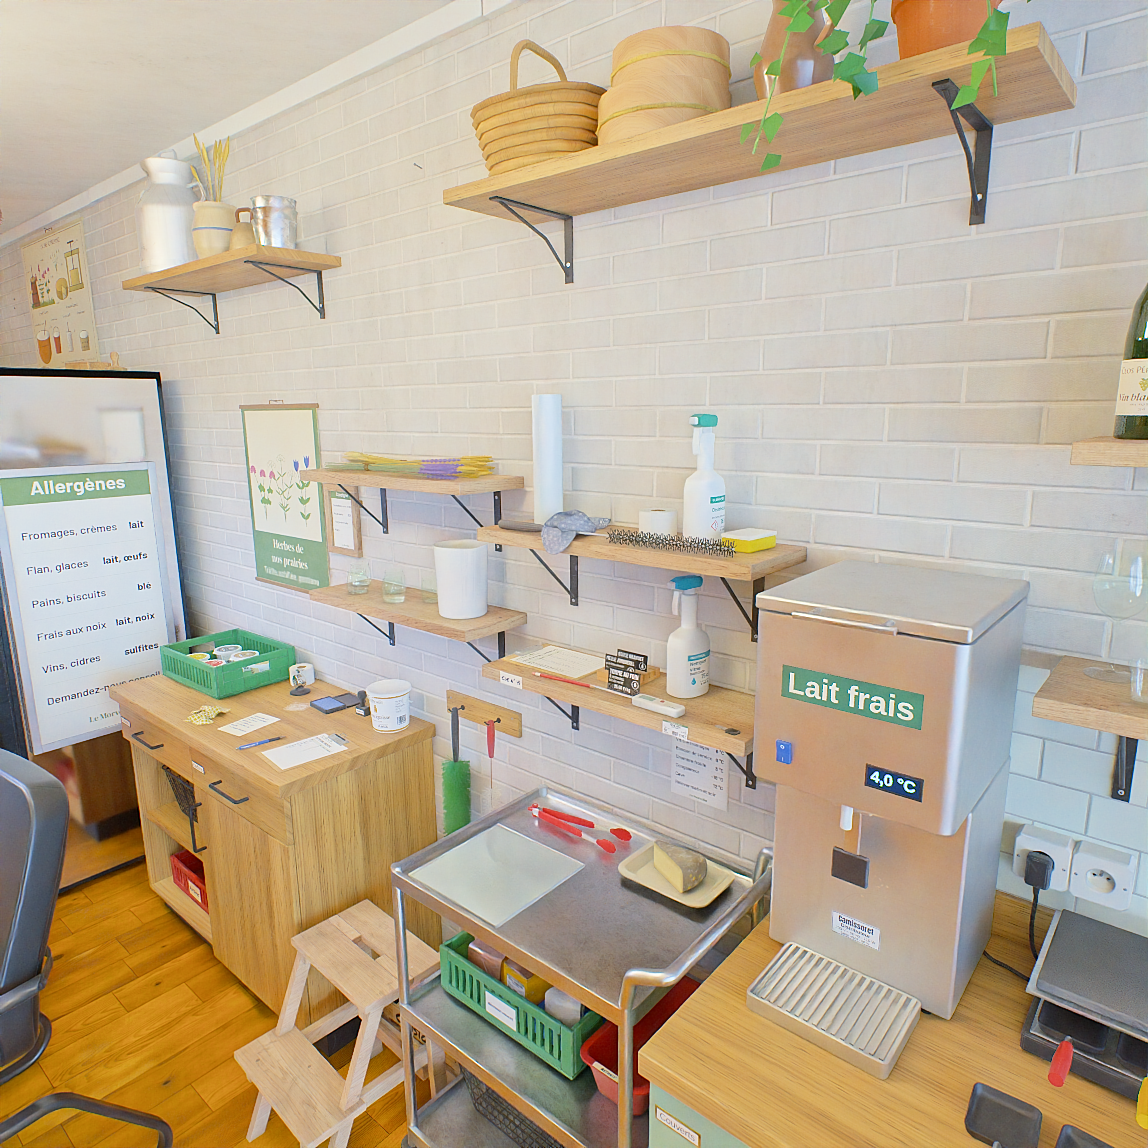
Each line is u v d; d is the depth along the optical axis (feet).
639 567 5.885
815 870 4.213
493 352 6.512
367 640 8.436
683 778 5.924
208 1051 7.529
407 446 7.452
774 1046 3.778
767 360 4.957
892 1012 3.854
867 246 4.455
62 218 11.892
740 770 5.592
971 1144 3.268
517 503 6.616
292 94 7.589
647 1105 4.855
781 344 4.880
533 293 6.125
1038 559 4.151
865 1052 3.617
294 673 8.953
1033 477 4.104
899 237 4.338
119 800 10.271
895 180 4.304
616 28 5.273
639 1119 4.826
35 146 9.281
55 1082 7.196
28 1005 5.494
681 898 5.137
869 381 4.569
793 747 3.810
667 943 4.804
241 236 7.730
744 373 5.074
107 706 9.936
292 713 8.171
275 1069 6.326
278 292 8.464
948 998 3.847
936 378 4.332
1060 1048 3.443
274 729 7.765
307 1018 7.196
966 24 3.463
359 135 7.172
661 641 5.864
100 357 11.938
